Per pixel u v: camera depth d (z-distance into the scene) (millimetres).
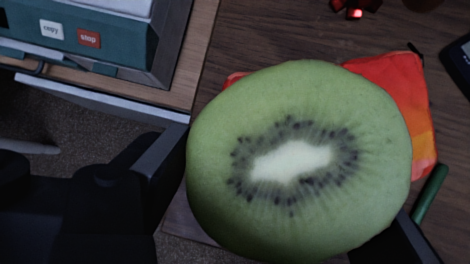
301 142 84
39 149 1057
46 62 527
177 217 394
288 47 401
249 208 85
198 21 535
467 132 381
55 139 1181
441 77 388
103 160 1165
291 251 82
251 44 404
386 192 78
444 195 378
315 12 402
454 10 392
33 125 1189
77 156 1171
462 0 392
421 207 366
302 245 81
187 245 1126
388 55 363
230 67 404
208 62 406
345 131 82
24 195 58
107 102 765
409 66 360
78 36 403
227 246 85
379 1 384
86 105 1005
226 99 90
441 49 390
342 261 379
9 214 54
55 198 60
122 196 58
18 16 408
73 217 50
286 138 85
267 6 406
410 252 72
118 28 390
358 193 80
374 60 363
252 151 86
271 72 88
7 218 54
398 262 76
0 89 1207
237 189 86
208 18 534
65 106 1187
